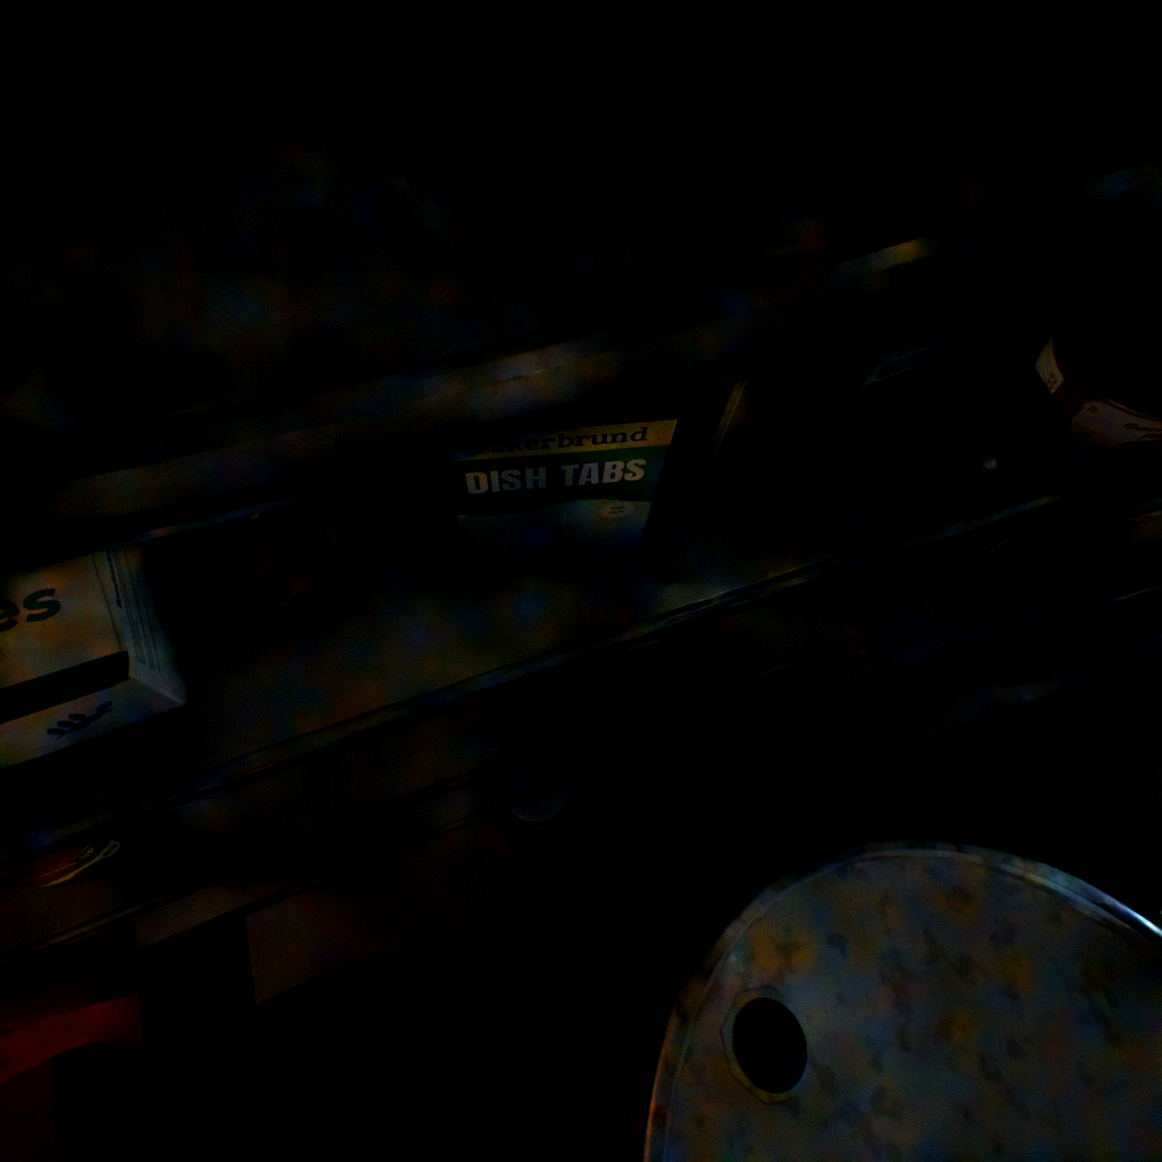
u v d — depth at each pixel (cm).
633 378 24.0
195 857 76.1
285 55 23.5
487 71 20.5
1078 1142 80.7
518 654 49.6
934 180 23.3
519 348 20.7
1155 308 65.0
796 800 172.4
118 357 19.8
